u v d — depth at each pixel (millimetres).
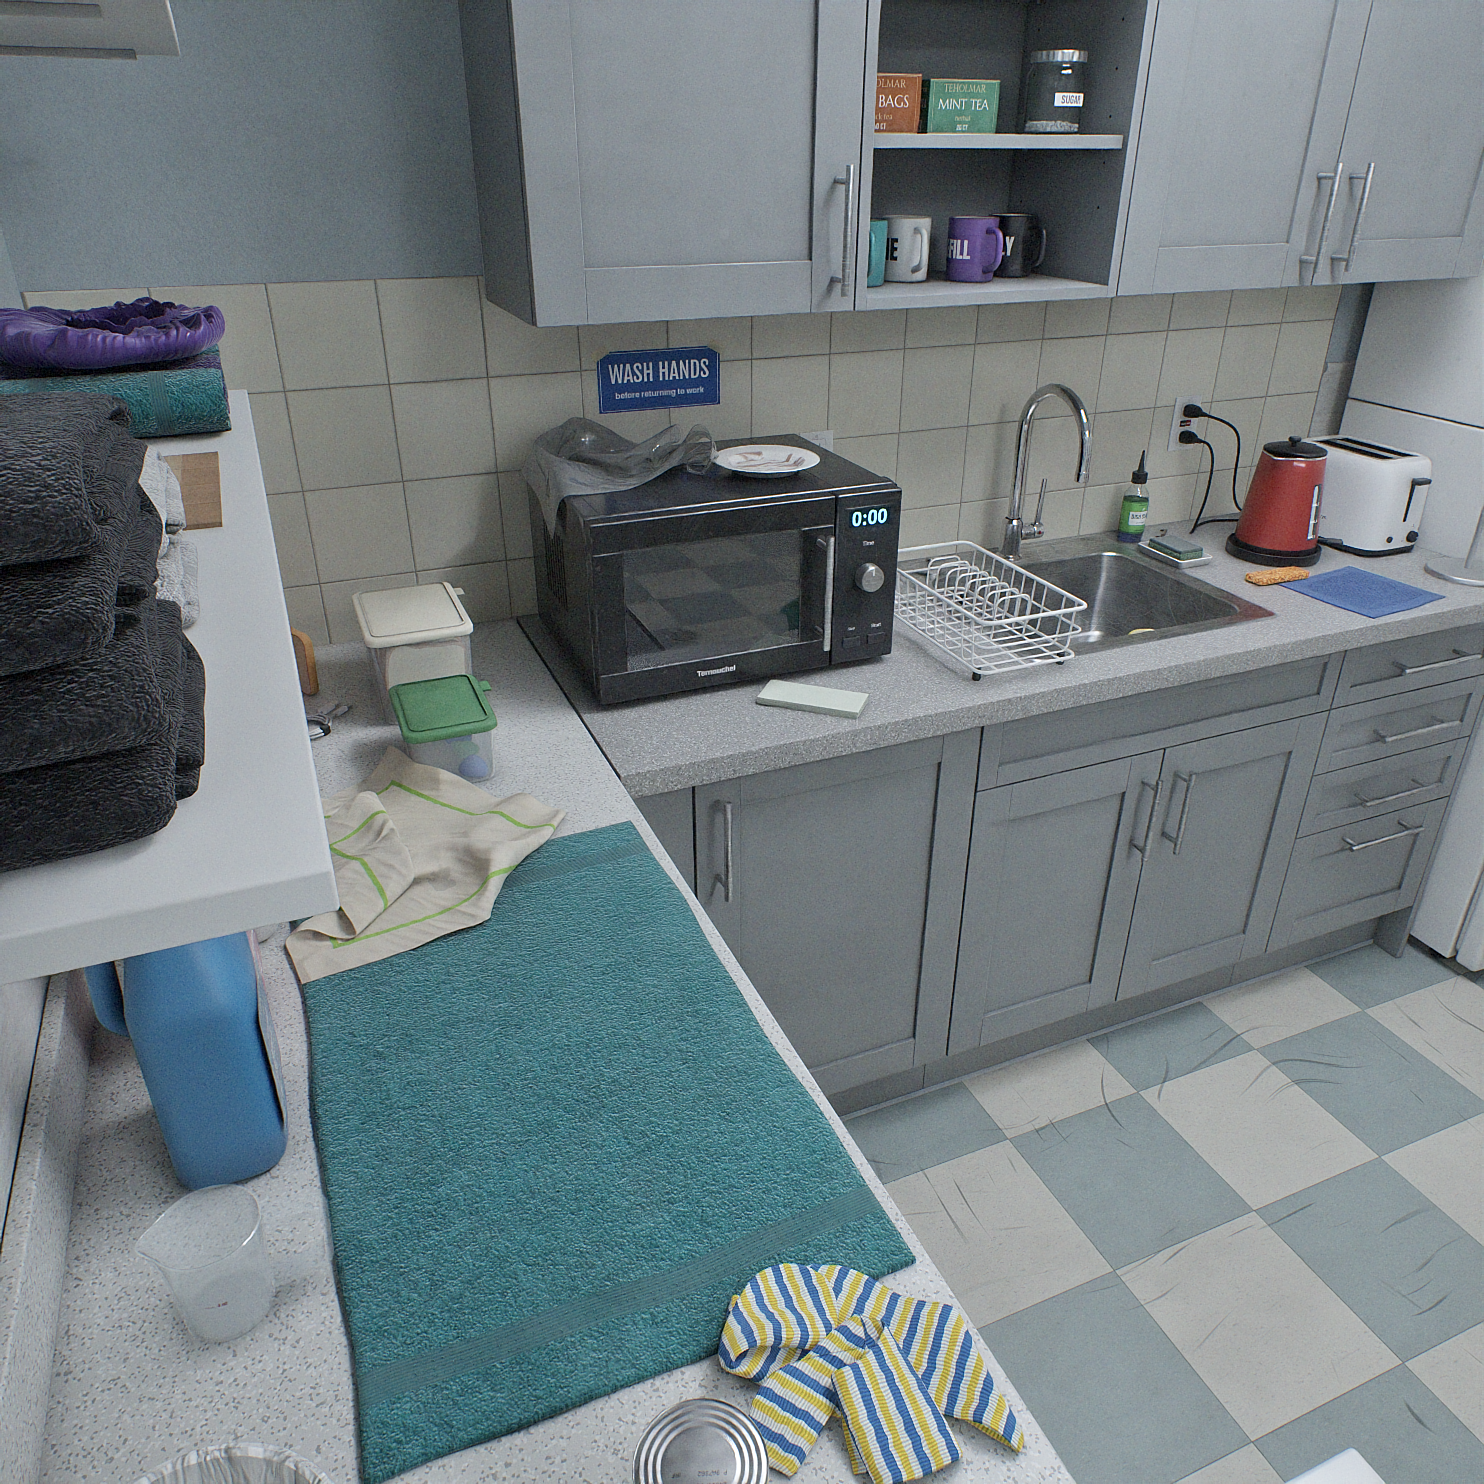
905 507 2249
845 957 1904
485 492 1906
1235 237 1895
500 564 1970
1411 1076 2284
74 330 1080
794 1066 1042
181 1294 834
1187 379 2390
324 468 1789
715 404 1998
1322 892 2390
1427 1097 2234
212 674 628
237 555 807
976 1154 2103
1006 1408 749
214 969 850
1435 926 2570
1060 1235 1948
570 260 1487
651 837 1383
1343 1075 2286
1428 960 2609
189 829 488
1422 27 1863
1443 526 2380
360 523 1847
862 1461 728
